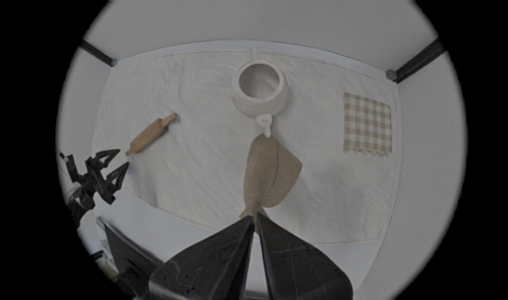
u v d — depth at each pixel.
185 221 0.322
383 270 0.211
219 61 0.364
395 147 0.309
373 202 0.298
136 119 0.364
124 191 0.342
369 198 0.301
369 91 0.331
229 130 0.340
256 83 0.341
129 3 0.154
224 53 0.366
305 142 0.327
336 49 0.333
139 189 0.338
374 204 0.297
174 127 0.350
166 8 0.221
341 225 0.298
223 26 0.315
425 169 0.204
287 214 0.311
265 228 0.064
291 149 0.327
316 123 0.330
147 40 0.336
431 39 0.120
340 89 0.336
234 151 0.334
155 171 0.341
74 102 0.246
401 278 0.131
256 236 0.309
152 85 0.373
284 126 0.334
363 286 0.243
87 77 0.287
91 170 0.199
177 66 0.373
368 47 0.275
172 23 0.283
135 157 0.350
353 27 0.234
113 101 0.386
